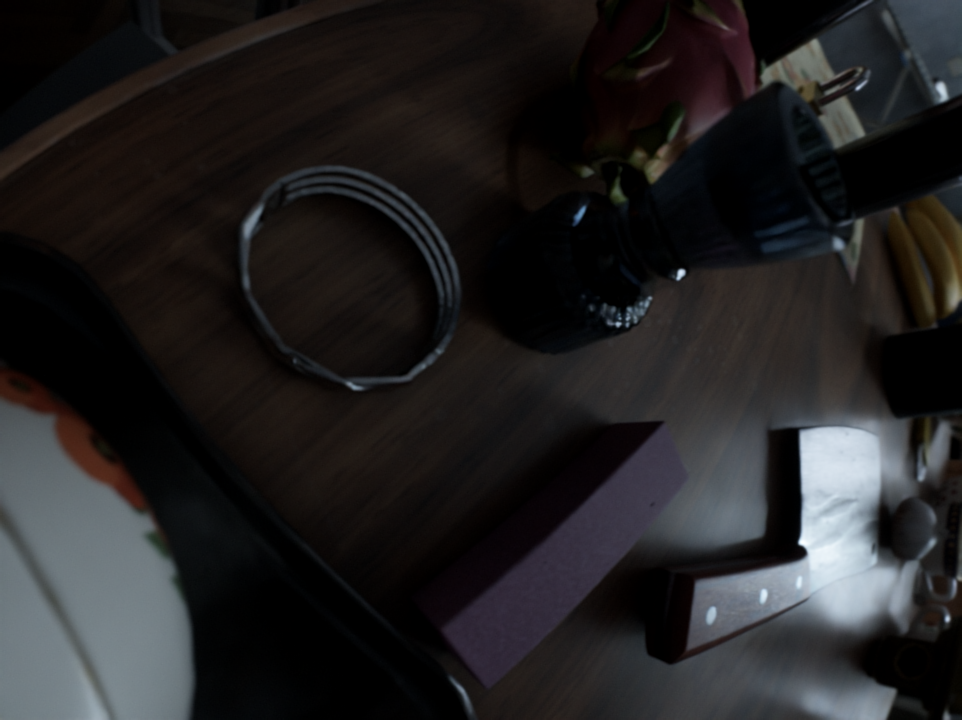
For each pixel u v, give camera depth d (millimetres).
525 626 110
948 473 520
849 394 290
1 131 404
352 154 133
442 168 148
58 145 91
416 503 128
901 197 205
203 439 91
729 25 123
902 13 1365
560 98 181
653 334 184
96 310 85
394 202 129
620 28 133
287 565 104
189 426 90
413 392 132
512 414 147
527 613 111
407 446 129
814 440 230
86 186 95
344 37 137
